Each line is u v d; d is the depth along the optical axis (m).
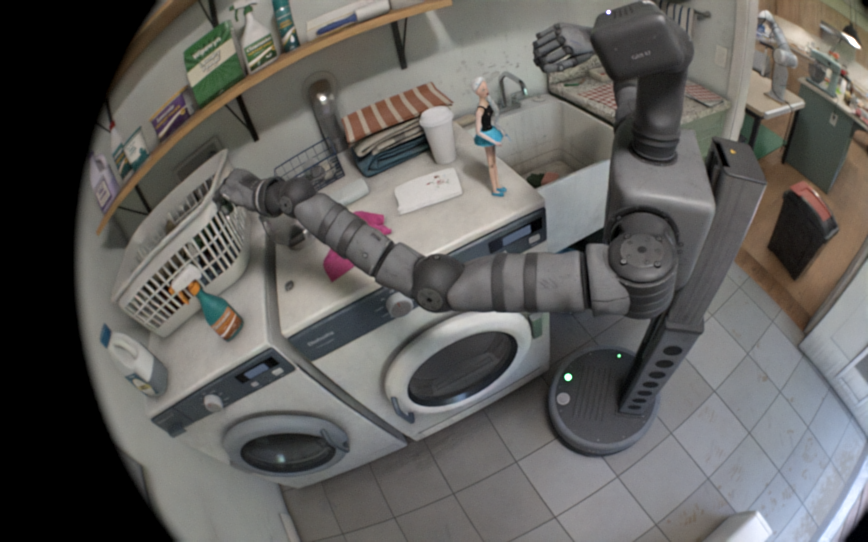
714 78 1.370
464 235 0.758
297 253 0.788
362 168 0.943
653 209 0.428
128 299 0.450
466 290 0.437
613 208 0.484
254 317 0.662
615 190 0.460
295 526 1.018
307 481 1.141
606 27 0.304
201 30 0.535
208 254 0.735
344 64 0.990
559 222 1.186
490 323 0.937
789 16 2.928
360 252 0.442
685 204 0.410
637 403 1.056
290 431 0.774
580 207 1.193
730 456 1.111
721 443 1.166
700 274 0.567
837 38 2.351
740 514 0.827
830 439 0.945
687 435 1.234
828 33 2.483
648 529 0.985
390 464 1.292
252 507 0.839
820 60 1.549
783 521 0.773
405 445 1.324
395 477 1.249
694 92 1.365
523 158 1.550
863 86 2.360
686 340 0.710
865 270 0.829
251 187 0.435
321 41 0.680
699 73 1.440
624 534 0.993
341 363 0.791
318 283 0.712
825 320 1.133
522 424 1.392
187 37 0.506
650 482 1.130
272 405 0.738
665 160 0.462
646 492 1.104
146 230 0.660
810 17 2.517
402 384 0.903
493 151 0.759
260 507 0.894
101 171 0.364
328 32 0.761
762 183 0.393
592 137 1.367
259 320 0.655
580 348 1.604
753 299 1.621
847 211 1.970
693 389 1.372
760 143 2.278
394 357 0.903
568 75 1.494
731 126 1.429
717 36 1.192
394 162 0.981
